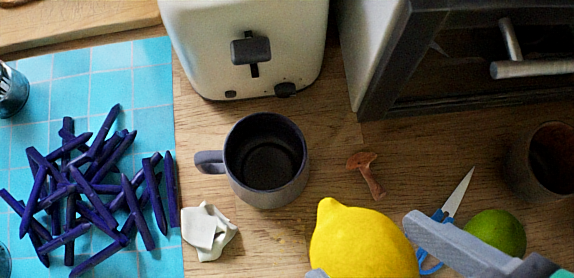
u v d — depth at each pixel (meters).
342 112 0.530
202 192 0.505
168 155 0.504
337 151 0.517
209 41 0.387
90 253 0.484
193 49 0.401
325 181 0.508
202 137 0.521
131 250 0.486
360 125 0.525
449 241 0.282
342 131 0.524
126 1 0.545
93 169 0.489
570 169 0.467
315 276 0.292
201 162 0.425
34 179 0.495
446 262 0.295
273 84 0.489
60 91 0.535
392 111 0.478
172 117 0.526
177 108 0.530
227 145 0.424
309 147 0.518
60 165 0.511
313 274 0.295
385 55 0.353
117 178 0.507
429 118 0.528
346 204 0.502
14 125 0.524
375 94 0.420
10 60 0.549
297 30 0.392
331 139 0.521
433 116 0.529
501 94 0.478
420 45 0.327
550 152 0.496
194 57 0.416
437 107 0.481
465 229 0.454
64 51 0.551
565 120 0.529
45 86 0.537
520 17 0.295
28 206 0.465
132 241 0.489
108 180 0.506
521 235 0.424
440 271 0.482
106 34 0.557
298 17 0.376
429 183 0.508
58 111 0.528
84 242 0.487
